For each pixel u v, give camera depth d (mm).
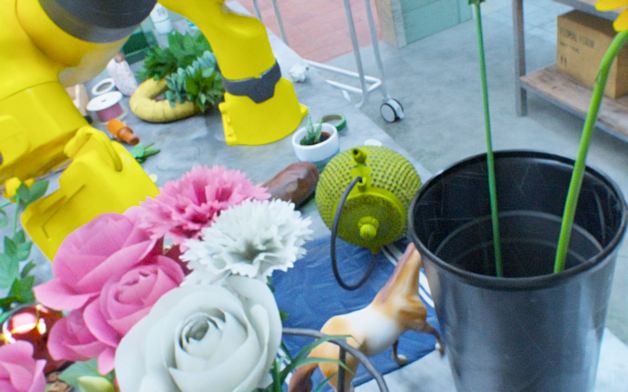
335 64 3712
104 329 289
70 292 320
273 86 1164
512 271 536
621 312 1755
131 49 1805
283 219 288
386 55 3642
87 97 1617
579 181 323
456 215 495
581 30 2321
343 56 3784
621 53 2183
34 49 517
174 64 1523
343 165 794
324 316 786
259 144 1206
